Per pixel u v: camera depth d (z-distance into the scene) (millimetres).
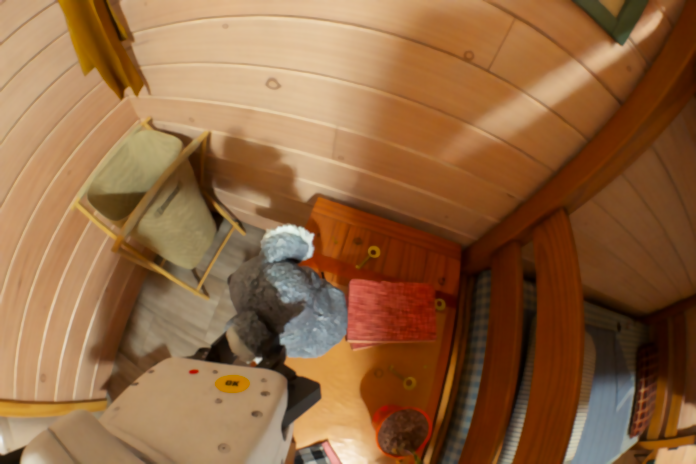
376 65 366
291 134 574
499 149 429
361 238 655
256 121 559
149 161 658
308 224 652
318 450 377
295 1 277
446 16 249
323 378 474
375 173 626
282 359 183
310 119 522
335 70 394
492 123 386
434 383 495
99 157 505
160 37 338
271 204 918
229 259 1063
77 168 421
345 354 508
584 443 353
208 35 346
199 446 57
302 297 227
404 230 688
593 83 210
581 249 569
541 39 209
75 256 478
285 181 760
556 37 190
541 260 407
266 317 209
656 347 476
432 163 531
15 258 204
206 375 112
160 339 818
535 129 352
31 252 273
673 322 438
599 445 324
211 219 859
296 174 713
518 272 482
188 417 71
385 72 374
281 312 213
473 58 295
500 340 449
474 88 342
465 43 277
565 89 255
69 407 311
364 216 689
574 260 314
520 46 238
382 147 536
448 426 540
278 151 642
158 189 477
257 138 614
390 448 334
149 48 363
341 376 482
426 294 503
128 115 567
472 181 534
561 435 171
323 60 380
